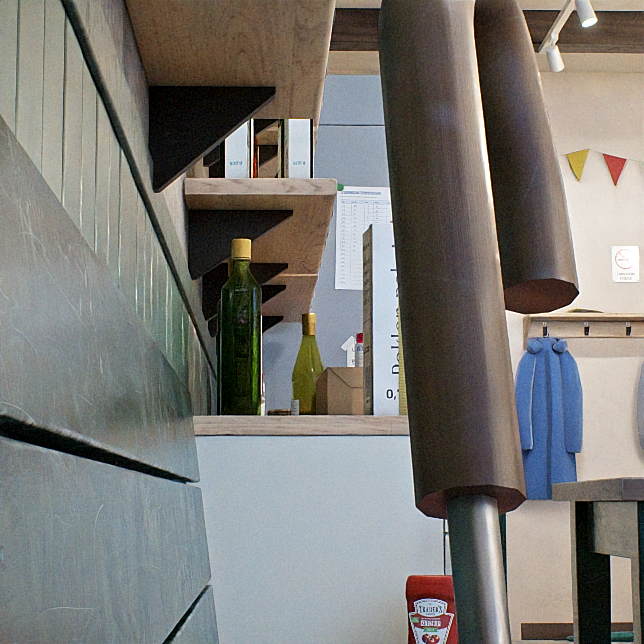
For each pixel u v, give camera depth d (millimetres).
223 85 1750
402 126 318
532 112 399
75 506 786
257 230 2641
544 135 400
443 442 285
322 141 4408
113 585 923
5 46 795
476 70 330
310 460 2452
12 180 698
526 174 397
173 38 1573
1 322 618
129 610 1003
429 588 2218
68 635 702
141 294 1671
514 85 397
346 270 4363
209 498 2439
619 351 8365
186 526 1826
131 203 1552
